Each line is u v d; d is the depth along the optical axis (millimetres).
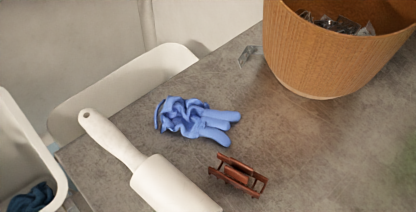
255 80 615
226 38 1100
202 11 1124
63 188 768
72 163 543
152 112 585
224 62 633
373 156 550
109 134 525
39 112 1413
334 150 555
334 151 554
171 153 552
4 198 1178
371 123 577
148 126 573
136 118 580
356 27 593
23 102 1333
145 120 578
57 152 552
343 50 464
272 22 508
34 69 1270
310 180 532
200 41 1232
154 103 593
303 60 504
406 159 548
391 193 523
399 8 550
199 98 598
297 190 525
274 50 540
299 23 461
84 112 544
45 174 1216
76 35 1289
